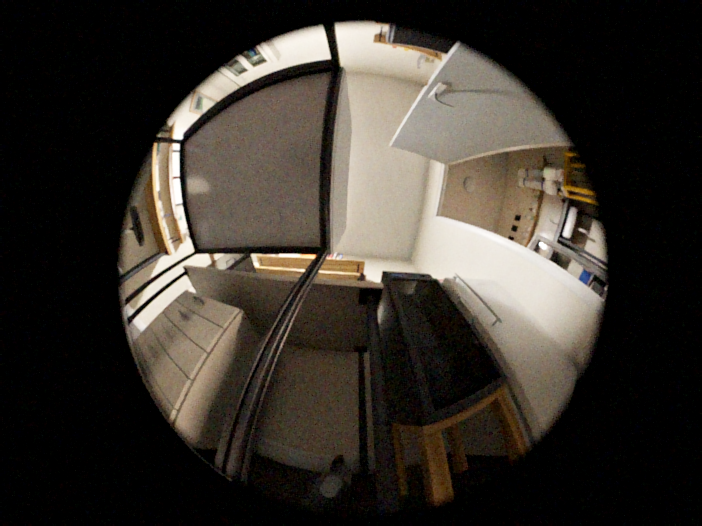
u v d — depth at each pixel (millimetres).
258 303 537
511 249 503
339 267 1547
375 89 785
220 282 467
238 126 193
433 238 1558
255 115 191
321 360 697
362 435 295
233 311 327
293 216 464
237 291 498
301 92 178
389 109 1002
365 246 2179
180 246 662
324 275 1226
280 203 430
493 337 259
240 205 403
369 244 2162
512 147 282
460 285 531
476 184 1526
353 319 585
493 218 1822
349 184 1660
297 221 476
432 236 1582
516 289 457
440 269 1392
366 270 1825
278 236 502
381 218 1941
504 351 203
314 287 484
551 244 283
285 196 418
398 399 248
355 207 1845
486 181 1455
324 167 359
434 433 105
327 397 494
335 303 529
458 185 1589
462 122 353
